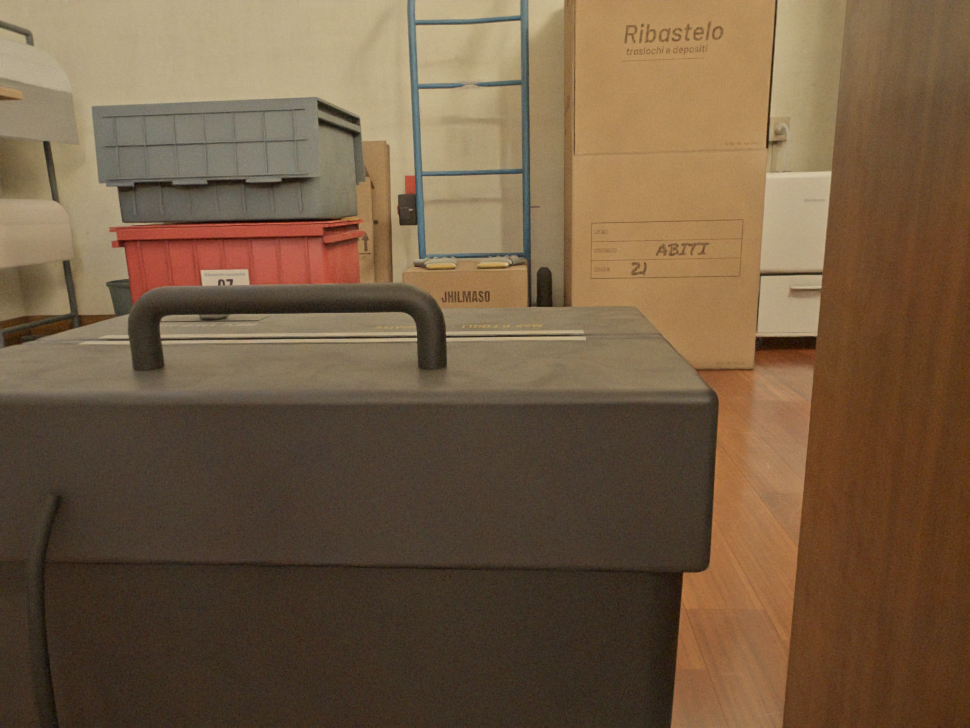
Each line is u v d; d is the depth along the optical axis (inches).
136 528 10.17
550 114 91.86
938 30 12.19
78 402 9.79
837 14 86.59
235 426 9.67
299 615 10.56
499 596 10.22
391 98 92.88
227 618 10.67
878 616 14.51
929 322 12.54
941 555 12.21
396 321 15.13
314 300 10.54
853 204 15.53
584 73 68.09
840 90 16.16
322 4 90.77
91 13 93.19
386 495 9.75
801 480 44.86
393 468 9.64
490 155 93.65
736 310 72.41
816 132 89.96
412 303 10.44
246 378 10.36
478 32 90.16
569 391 9.31
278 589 10.47
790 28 87.35
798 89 88.92
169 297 10.72
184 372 10.85
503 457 9.49
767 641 28.72
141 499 10.05
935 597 12.41
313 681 10.86
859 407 15.31
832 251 16.66
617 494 9.49
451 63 91.29
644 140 69.14
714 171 69.35
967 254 11.41
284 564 10.16
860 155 15.18
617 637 10.25
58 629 10.96
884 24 14.09
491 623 10.35
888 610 14.09
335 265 75.28
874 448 14.63
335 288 10.56
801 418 57.34
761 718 24.49
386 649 10.60
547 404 9.27
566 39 80.28
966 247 11.44
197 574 10.51
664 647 10.41
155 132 69.16
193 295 10.69
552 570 10.05
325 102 69.88
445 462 9.57
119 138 69.60
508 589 10.18
